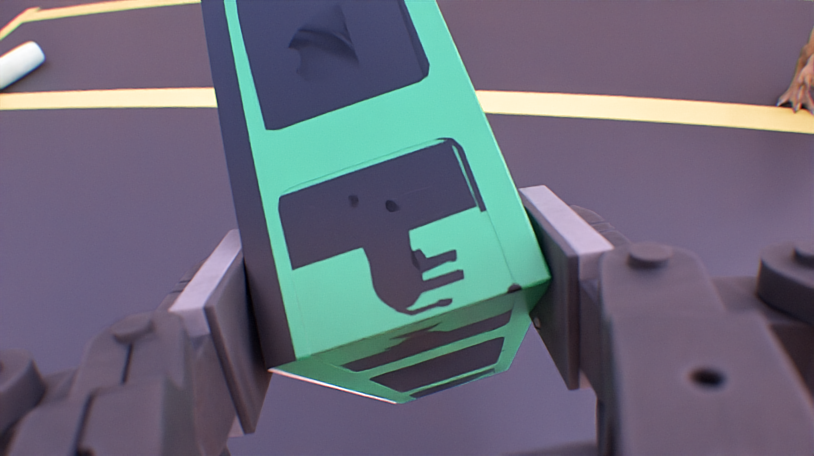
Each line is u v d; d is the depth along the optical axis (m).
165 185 0.429
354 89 0.093
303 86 0.095
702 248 0.317
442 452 0.260
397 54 0.095
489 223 0.082
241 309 0.082
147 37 0.631
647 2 0.524
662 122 0.398
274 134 0.093
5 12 0.819
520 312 0.095
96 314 0.348
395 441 0.267
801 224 0.317
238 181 0.091
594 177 0.369
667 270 0.060
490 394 0.276
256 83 0.097
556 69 0.461
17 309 0.361
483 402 0.274
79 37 0.673
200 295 0.074
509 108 0.432
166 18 0.661
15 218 0.432
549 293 0.082
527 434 0.260
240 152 0.093
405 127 0.089
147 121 0.499
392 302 0.080
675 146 0.379
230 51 0.101
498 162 0.085
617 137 0.393
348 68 0.095
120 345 0.061
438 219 0.083
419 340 0.092
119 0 0.741
